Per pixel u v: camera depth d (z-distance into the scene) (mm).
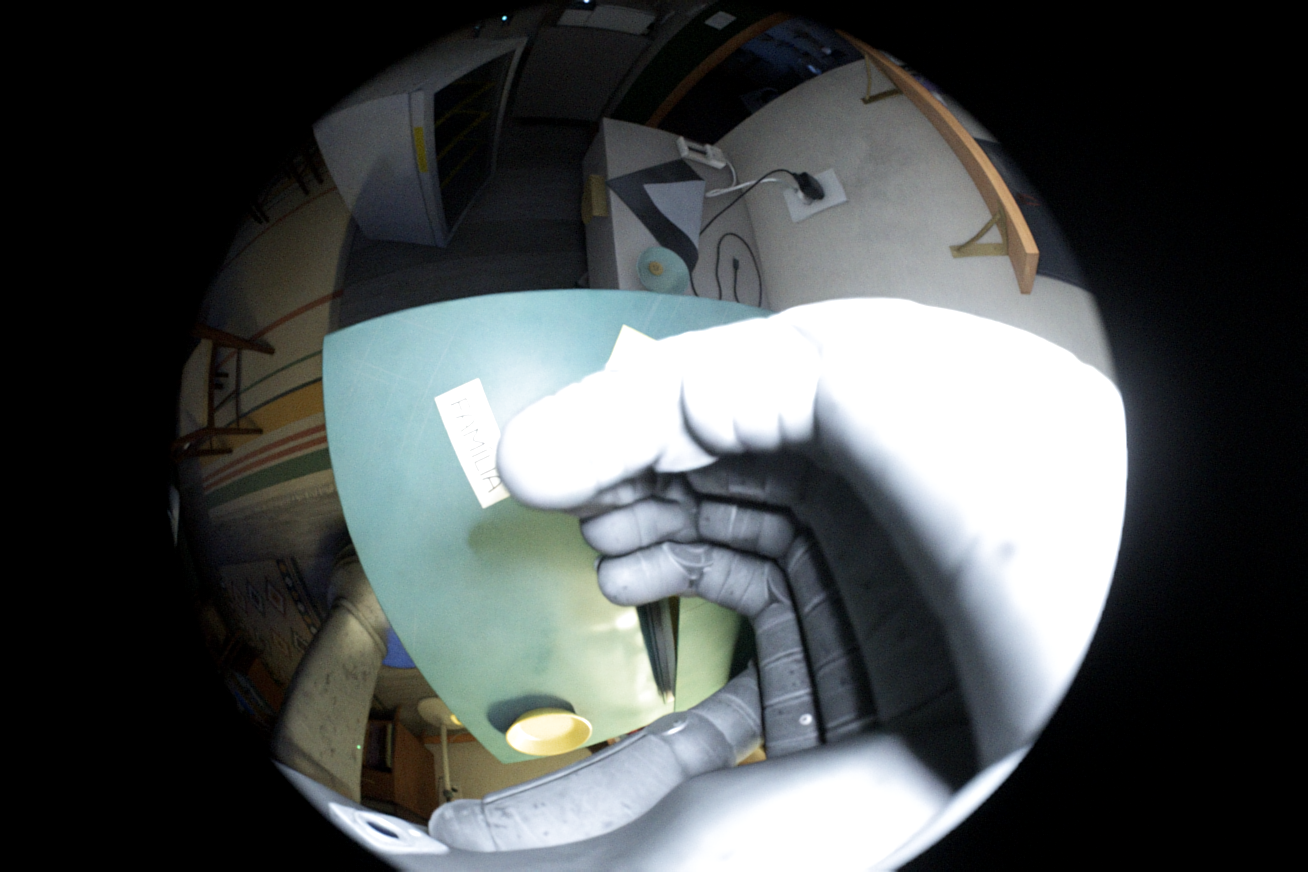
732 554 91
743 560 89
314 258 483
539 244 1009
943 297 204
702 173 381
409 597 157
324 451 729
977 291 153
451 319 150
